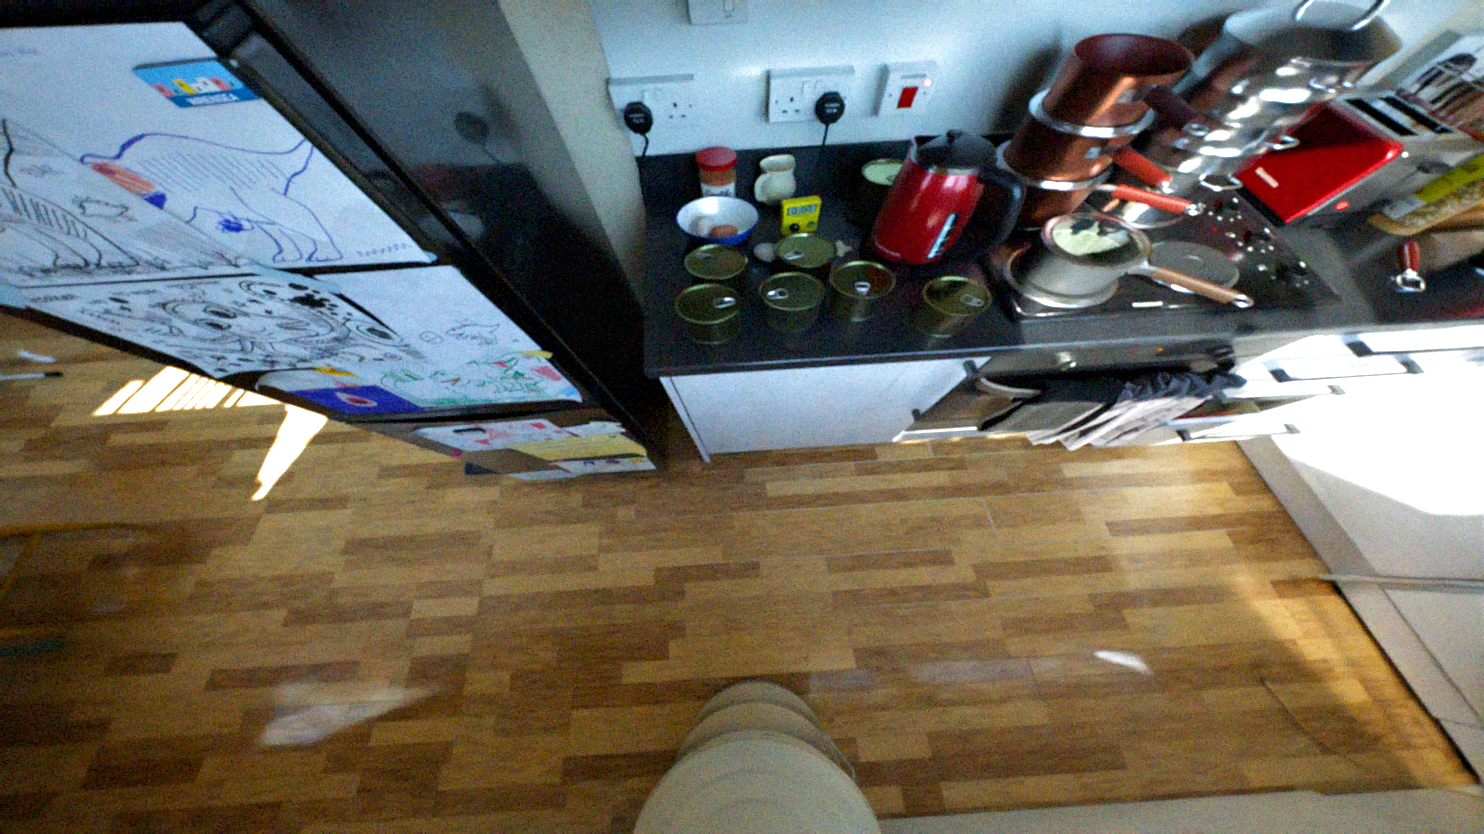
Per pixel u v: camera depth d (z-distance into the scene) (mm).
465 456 1165
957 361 839
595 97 788
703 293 738
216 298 464
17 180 321
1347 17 592
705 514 1497
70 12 236
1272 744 1154
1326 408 1288
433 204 429
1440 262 828
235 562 1458
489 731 1212
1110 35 671
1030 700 1215
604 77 756
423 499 1550
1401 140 727
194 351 563
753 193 984
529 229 629
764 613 1341
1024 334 769
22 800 1163
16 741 1228
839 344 768
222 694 1271
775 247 839
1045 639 1287
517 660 1295
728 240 840
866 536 1447
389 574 1426
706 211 912
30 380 1857
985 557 1405
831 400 1013
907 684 1241
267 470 1622
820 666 1268
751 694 1094
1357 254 844
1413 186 786
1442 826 968
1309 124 811
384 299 485
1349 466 1252
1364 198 807
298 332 536
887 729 1191
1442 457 1083
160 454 1666
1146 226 883
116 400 1795
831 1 668
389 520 1516
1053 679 1238
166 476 1620
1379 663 1237
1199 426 1210
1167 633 1287
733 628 1322
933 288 730
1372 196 803
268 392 702
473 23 536
